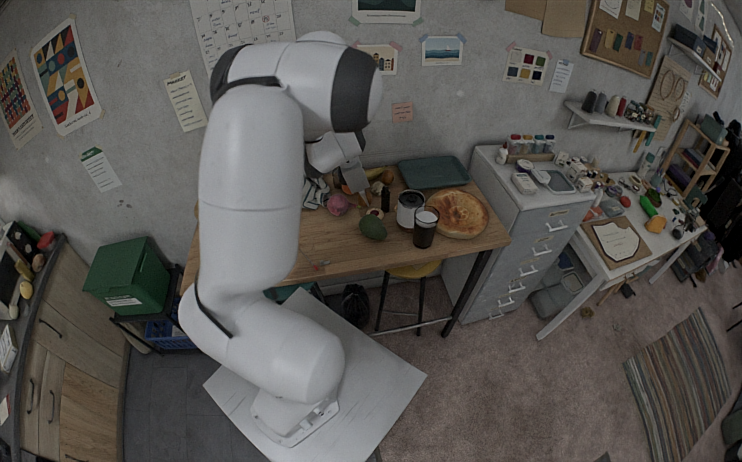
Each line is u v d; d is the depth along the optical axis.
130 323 1.249
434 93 0.932
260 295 0.354
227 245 0.236
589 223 1.122
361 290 1.493
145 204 0.965
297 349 0.286
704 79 0.897
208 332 0.292
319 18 0.669
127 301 0.956
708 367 1.087
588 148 1.273
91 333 1.000
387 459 1.120
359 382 0.606
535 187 0.899
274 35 0.673
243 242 0.238
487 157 1.059
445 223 0.874
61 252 0.871
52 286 0.766
